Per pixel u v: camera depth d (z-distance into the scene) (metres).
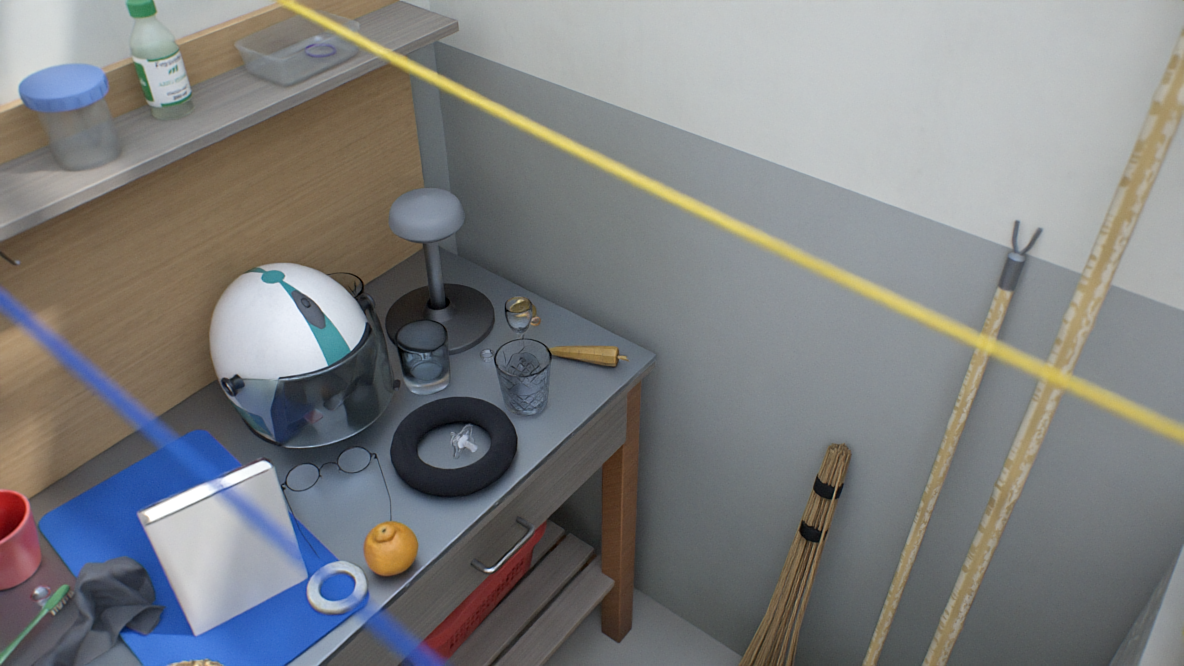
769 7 1.265
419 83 1.720
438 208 1.531
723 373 1.684
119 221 1.335
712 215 0.558
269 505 1.177
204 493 1.122
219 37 1.347
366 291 1.769
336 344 1.388
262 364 1.366
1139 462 1.273
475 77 1.687
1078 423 1.300
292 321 1.363
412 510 1.382
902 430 1.498
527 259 1.862
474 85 1.699
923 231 1.295
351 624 1.239
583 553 2.058
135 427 1.492
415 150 1.749
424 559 1.317
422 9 1.552
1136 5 1.003
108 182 1.157
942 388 1.409
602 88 1.518
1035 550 1.458
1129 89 1.048
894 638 1.767
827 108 1.289
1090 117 1.088
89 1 1.206
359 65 1.397
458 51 1.680
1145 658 1.122
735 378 1.672
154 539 1.099
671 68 1.415
